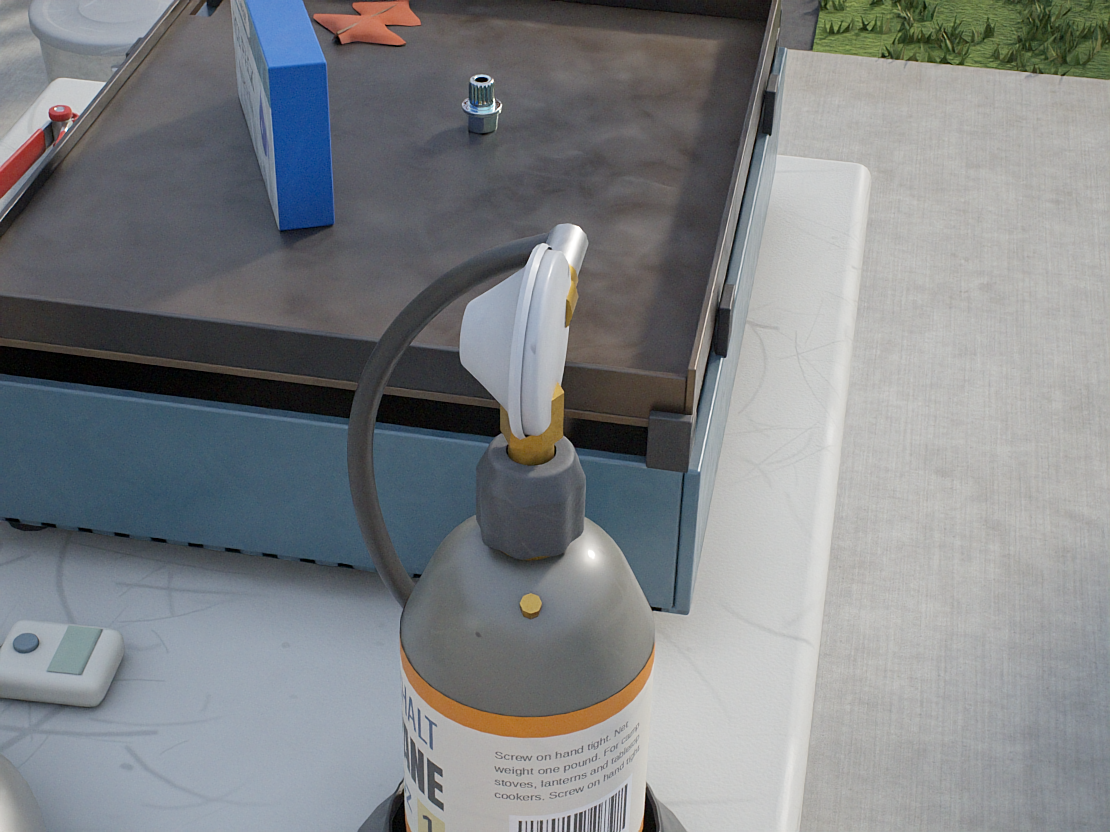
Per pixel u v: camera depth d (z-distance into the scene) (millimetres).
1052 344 2544
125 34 2661
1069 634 2098
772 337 1212
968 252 2723
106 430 970
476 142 1128
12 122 2966
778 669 975
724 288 995
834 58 3202
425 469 947
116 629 988
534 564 729
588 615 728
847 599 2136
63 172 1089
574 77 1197
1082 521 2253
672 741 933
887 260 2702
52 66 2704
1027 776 1932
